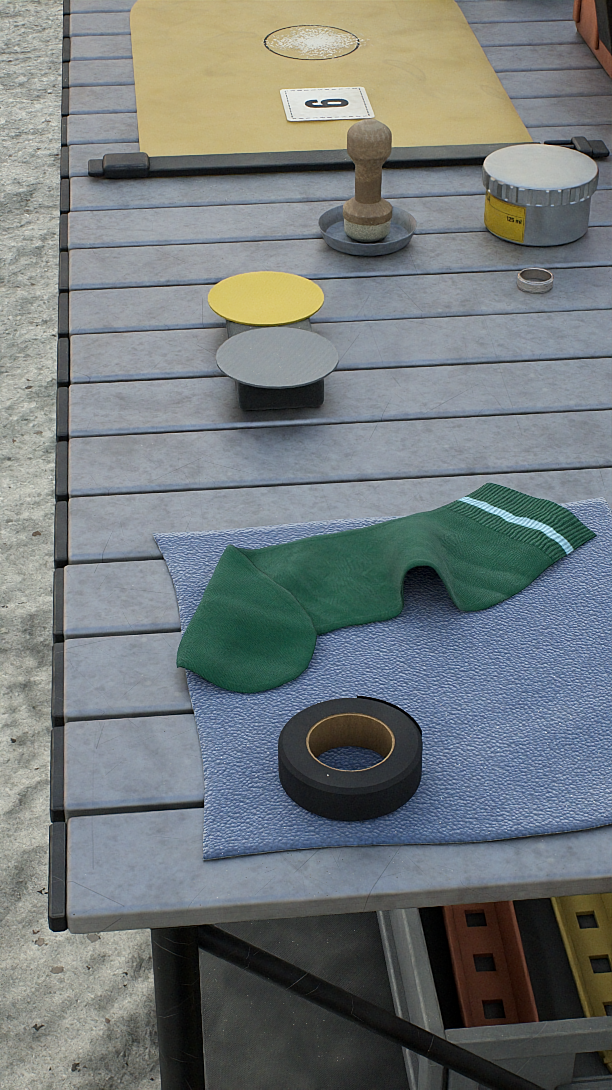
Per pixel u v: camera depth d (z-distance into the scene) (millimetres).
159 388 1050
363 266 1185
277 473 973
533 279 1171
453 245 1212
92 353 1084
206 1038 1232
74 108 1418
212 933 818
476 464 982
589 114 1412
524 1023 1093
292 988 840
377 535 914
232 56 1500
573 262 1192
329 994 848
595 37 1492
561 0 1646
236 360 1033
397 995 1229
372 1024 861
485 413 1031
